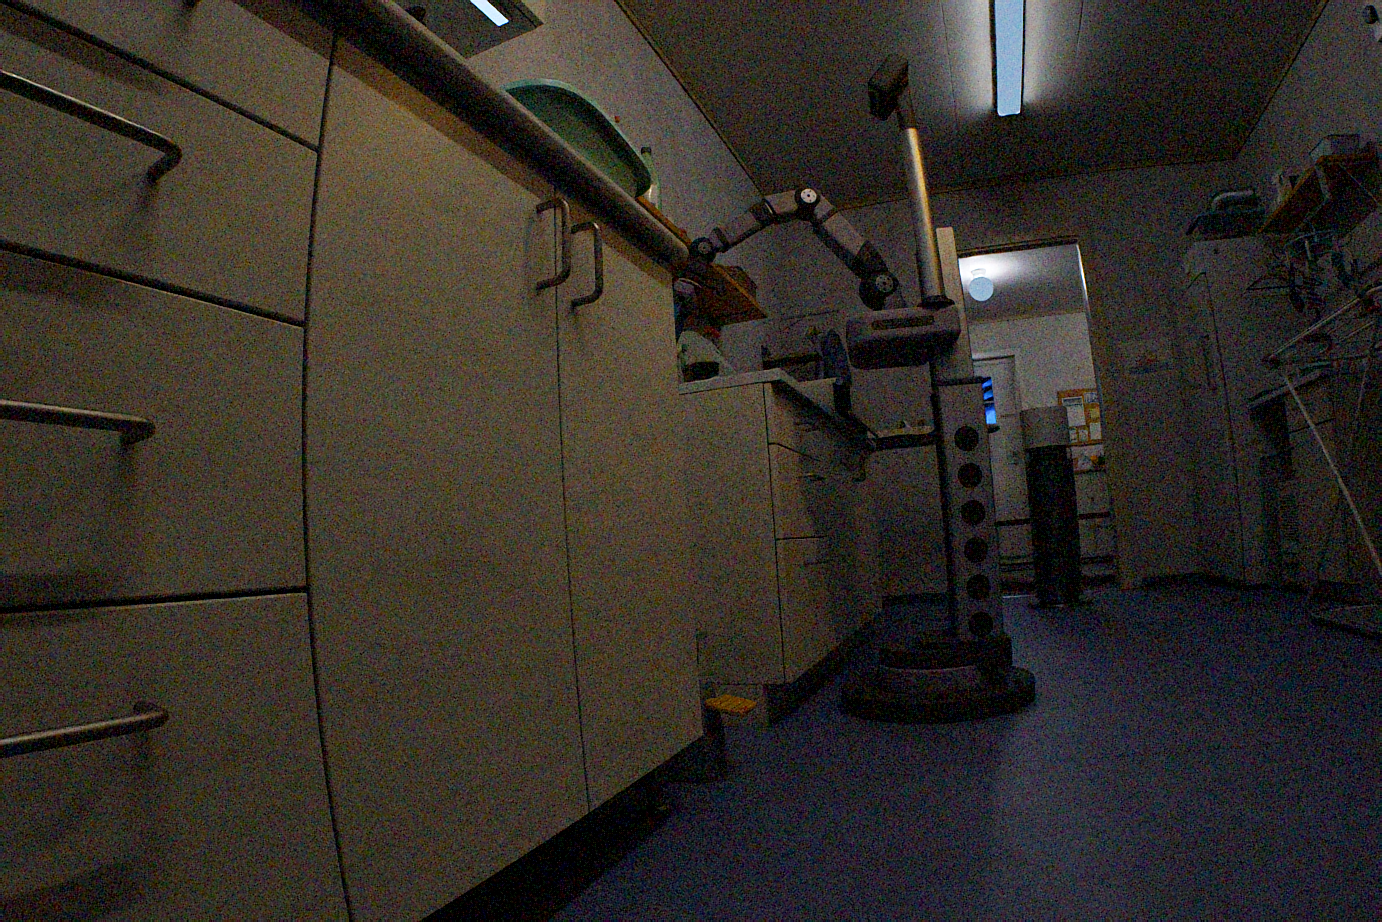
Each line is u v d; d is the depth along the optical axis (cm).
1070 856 77.2
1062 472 323.3
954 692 155.4
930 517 408.7
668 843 96.1
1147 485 364.7
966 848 84.6
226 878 36.3
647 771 91.4
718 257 319.9
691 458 167.6
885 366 183.1
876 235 423.2
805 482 184.1
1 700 25.6
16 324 27.5
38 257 28.9
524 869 88.2
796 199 175.1
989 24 256.4
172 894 32.6
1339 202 240.2
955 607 163.7
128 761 31.9
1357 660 137.4
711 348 222.8
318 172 48.2
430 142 60.4
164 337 36.4
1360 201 222.9
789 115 329.2
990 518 159.6
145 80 33.5
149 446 35.3
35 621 28.0
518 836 64.9
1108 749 114.1
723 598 163.8
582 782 76.7
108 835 29.8
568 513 79.8
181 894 33.1
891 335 159.2
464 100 64.4
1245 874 62.8
